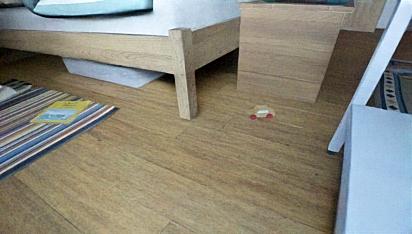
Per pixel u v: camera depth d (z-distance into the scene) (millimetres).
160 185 591
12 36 1247
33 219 502
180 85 766
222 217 500
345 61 1437
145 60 785
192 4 694
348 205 285
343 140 608
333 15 692
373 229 253
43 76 1422
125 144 750
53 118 894
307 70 860
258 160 659
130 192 572
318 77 854
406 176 321
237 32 974
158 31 710
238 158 671
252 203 529
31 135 807
